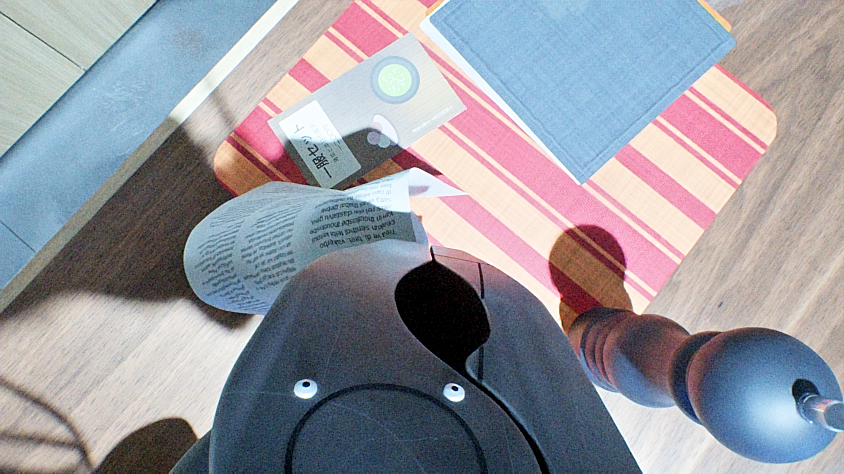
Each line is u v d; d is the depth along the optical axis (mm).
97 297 303
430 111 321
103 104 1288
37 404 294
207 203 312
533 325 91
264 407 60
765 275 317
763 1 341
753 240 320
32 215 1247
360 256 116
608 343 249
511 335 87
